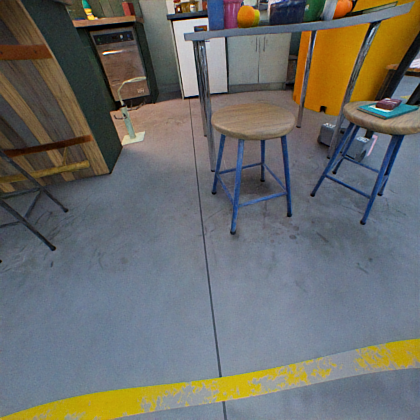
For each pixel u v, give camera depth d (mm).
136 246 935
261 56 2191
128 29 1887
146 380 563
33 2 823
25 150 1145
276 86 2515
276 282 762
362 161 1275
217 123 704
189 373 571
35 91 943
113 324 689
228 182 1205
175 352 617
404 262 751
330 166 927
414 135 1492
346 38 1445
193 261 860
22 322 708
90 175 1351
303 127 1678
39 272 863
